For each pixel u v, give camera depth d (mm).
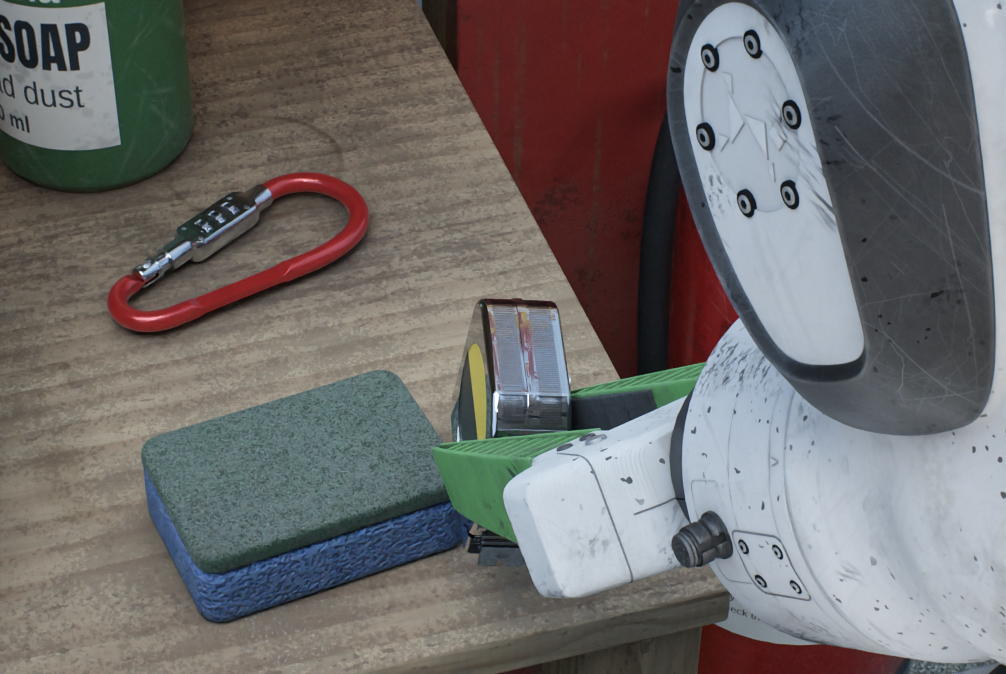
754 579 503
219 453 768
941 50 383
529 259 900
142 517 789
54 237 910
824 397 430
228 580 738
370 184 937
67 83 891
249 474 760
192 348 858
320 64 1004
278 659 740
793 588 488
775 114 407
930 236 391
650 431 562
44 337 863
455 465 677
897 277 395
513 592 763
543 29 1085
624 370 1246
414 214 922
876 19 386
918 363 401
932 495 425
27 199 929
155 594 762
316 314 873
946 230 390
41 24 874
